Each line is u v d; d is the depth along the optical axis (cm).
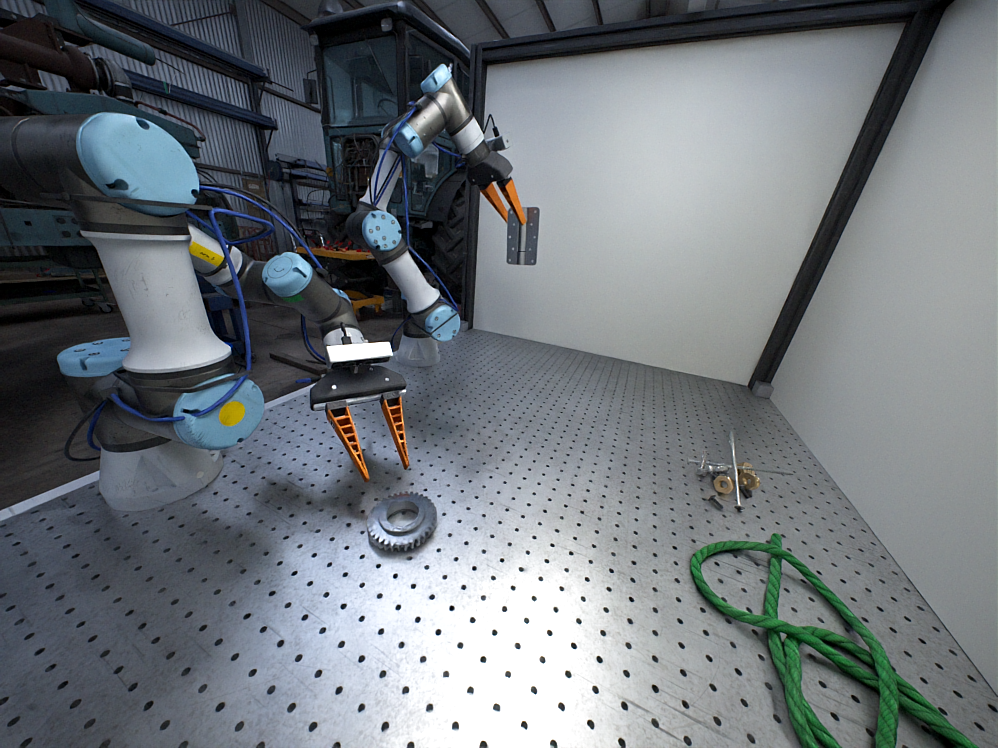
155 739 23.3
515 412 72.5
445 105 61.0
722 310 95.1
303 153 744.9
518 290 119.6
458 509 45.8
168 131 201.8
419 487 49.1
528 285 117.3
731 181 84.2
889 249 59.5
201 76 556.0
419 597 34.4
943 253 48.0
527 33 805.5
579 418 72.4
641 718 26.8
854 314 64.8
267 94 652.4
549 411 74.2
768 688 29.8
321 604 32.9
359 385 48.2
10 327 285.4
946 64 56.1
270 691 26.9
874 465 50.8
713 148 83.4
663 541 43.6
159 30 468.0
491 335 126.3
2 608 29.7
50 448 151.1
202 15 537.1
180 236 30.3
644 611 34.9
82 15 170.9
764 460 63.1
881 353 55.2
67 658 26.9
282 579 34.8
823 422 65.8
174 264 30.6
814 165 76.8
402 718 25.6
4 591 31.1
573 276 109.6
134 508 40.7
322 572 35.9
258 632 30.1
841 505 52.8
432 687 27.6
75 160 24.1
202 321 34.1
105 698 25.0
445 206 386.2
